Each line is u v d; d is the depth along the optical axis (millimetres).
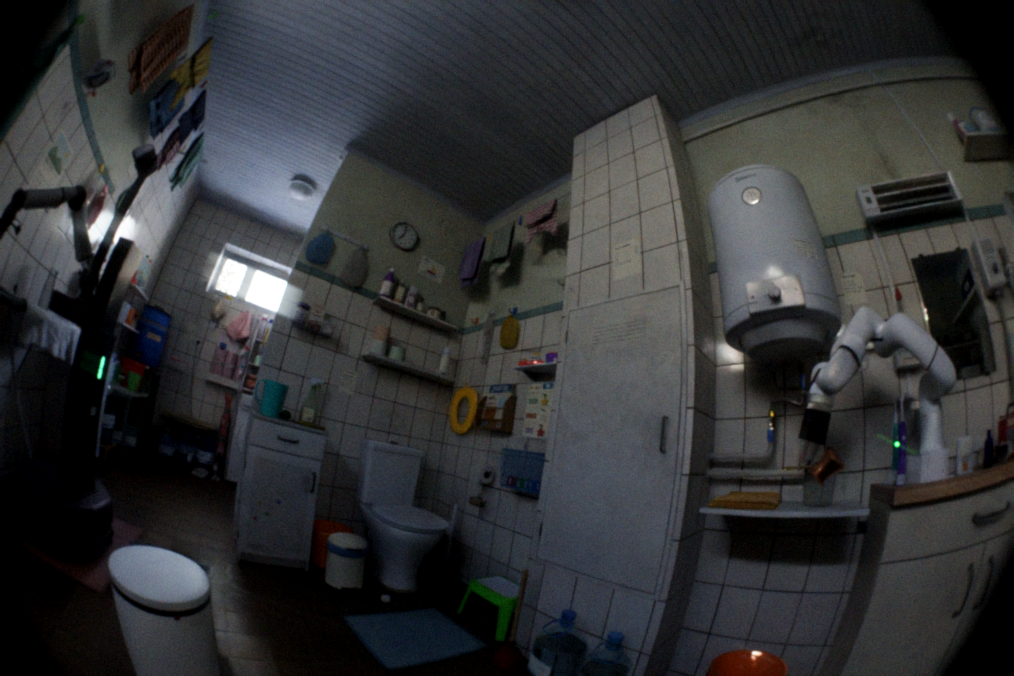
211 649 360
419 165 2338
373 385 2161
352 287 2139
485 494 1943
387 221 2351
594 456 1179
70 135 403
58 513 342
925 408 374
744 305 803
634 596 867
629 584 895
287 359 1817
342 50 1364
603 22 1112
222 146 2026
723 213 921
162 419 2323
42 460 430
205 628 368
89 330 636
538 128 1882
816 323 671
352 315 2121
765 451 937
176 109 1141
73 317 542
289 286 1862
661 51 1179
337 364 2021
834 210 866
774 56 913
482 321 2519
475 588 1393
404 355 2210
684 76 1274
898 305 620
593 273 1456
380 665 824
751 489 931
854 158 769
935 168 399
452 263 2689
